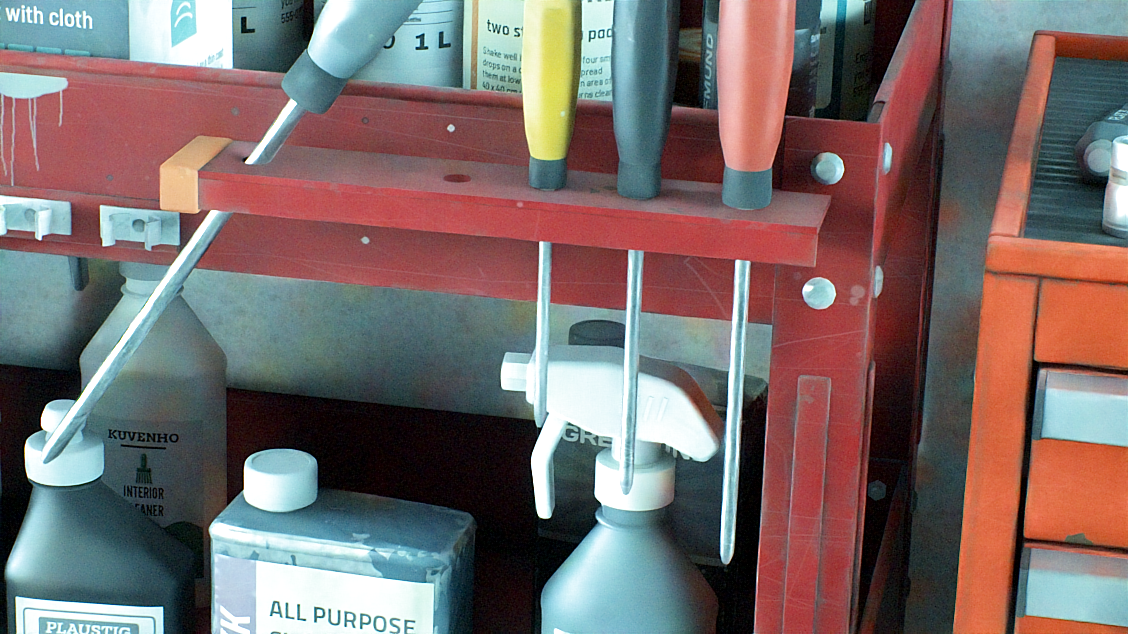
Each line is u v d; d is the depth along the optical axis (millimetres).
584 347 1220
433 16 1355
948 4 1442
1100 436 1107
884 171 1117
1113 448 1131
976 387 1135
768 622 1171
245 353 1653
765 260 1077
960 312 1557
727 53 1066
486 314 1615
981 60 1511
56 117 1168
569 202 1088
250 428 1631
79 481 1263
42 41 1174
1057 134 1310
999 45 1507
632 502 1214
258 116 1150
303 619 1251
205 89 1151
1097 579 1128
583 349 1218
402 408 1609
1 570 1323
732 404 1117
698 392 1215
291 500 1253
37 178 1178
